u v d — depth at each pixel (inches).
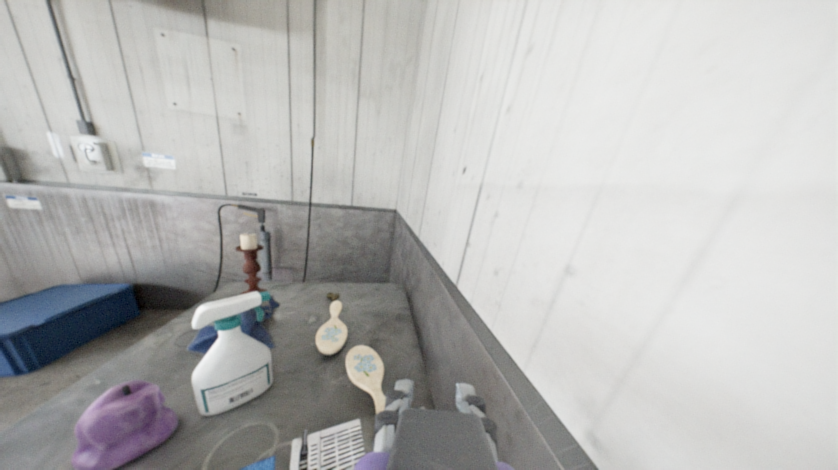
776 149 3.68
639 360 5.22
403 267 43.73
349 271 75.95
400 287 37.32
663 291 4.92
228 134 56.62
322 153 62.02
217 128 55.79
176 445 13.26
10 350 42.65
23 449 12.40
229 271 68.55
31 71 46.73
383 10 53.78
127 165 55.05
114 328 59.28
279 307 28.20
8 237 55.67
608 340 5.92
